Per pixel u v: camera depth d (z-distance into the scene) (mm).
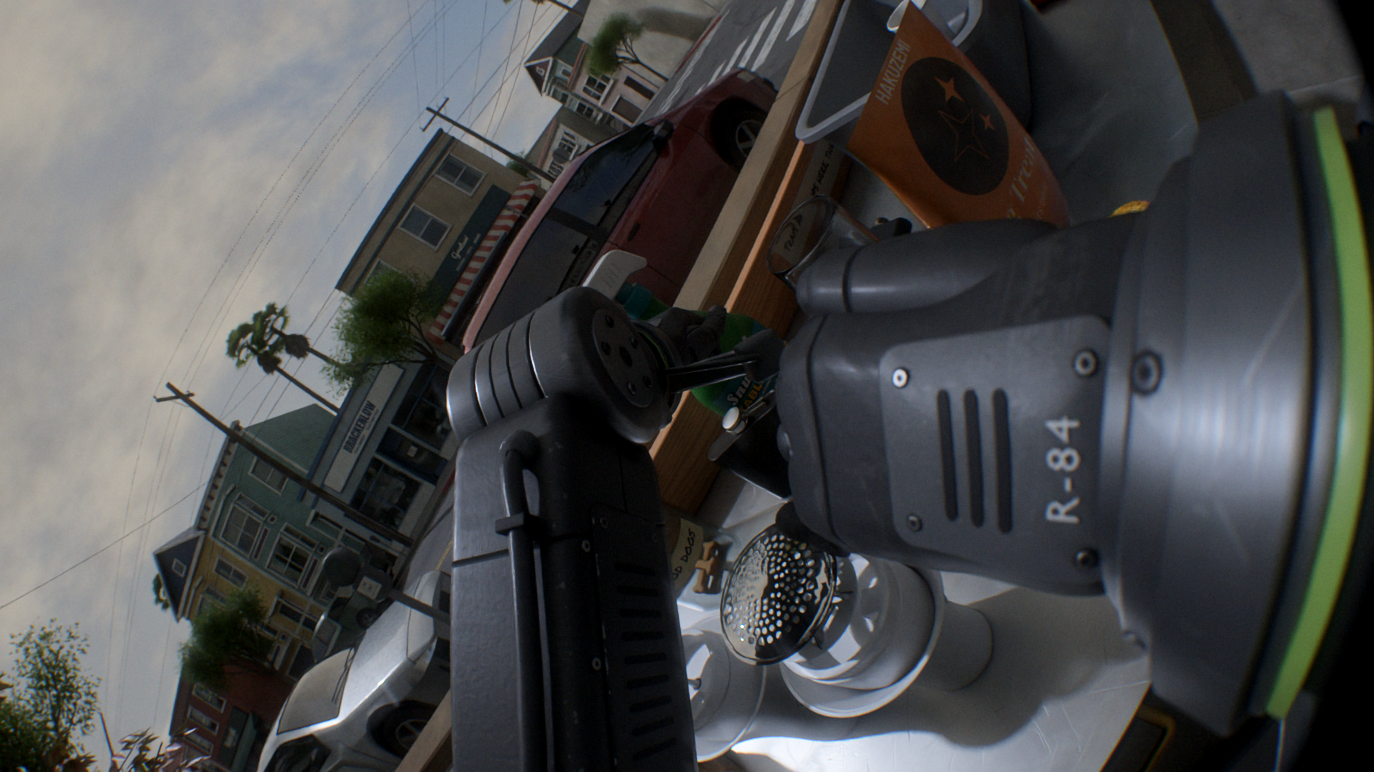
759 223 664
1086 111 219
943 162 220
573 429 144
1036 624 147
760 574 159
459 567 136
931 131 219
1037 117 280
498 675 107
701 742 201
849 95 504
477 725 102
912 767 155
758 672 200
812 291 87
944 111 216
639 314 448
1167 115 131
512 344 171
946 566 59
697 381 219
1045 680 121
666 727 106
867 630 149
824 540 115
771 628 164
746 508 467
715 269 660
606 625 110
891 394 64
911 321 64
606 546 127
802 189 582
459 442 179
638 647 116
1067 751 81
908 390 60
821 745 220
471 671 113
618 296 447
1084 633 116
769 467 404
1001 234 50
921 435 58
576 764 82
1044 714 108
